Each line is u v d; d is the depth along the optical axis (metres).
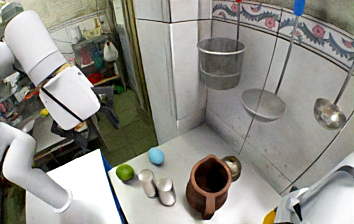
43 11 1.217
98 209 0.511
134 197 0.520
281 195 0.513
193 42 0.487
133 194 0.528
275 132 0.449
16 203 1.098
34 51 0.170
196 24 0.447
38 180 0.384
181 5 0.380
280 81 0.334
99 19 1.748
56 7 1.294
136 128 1.816
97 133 1.361
